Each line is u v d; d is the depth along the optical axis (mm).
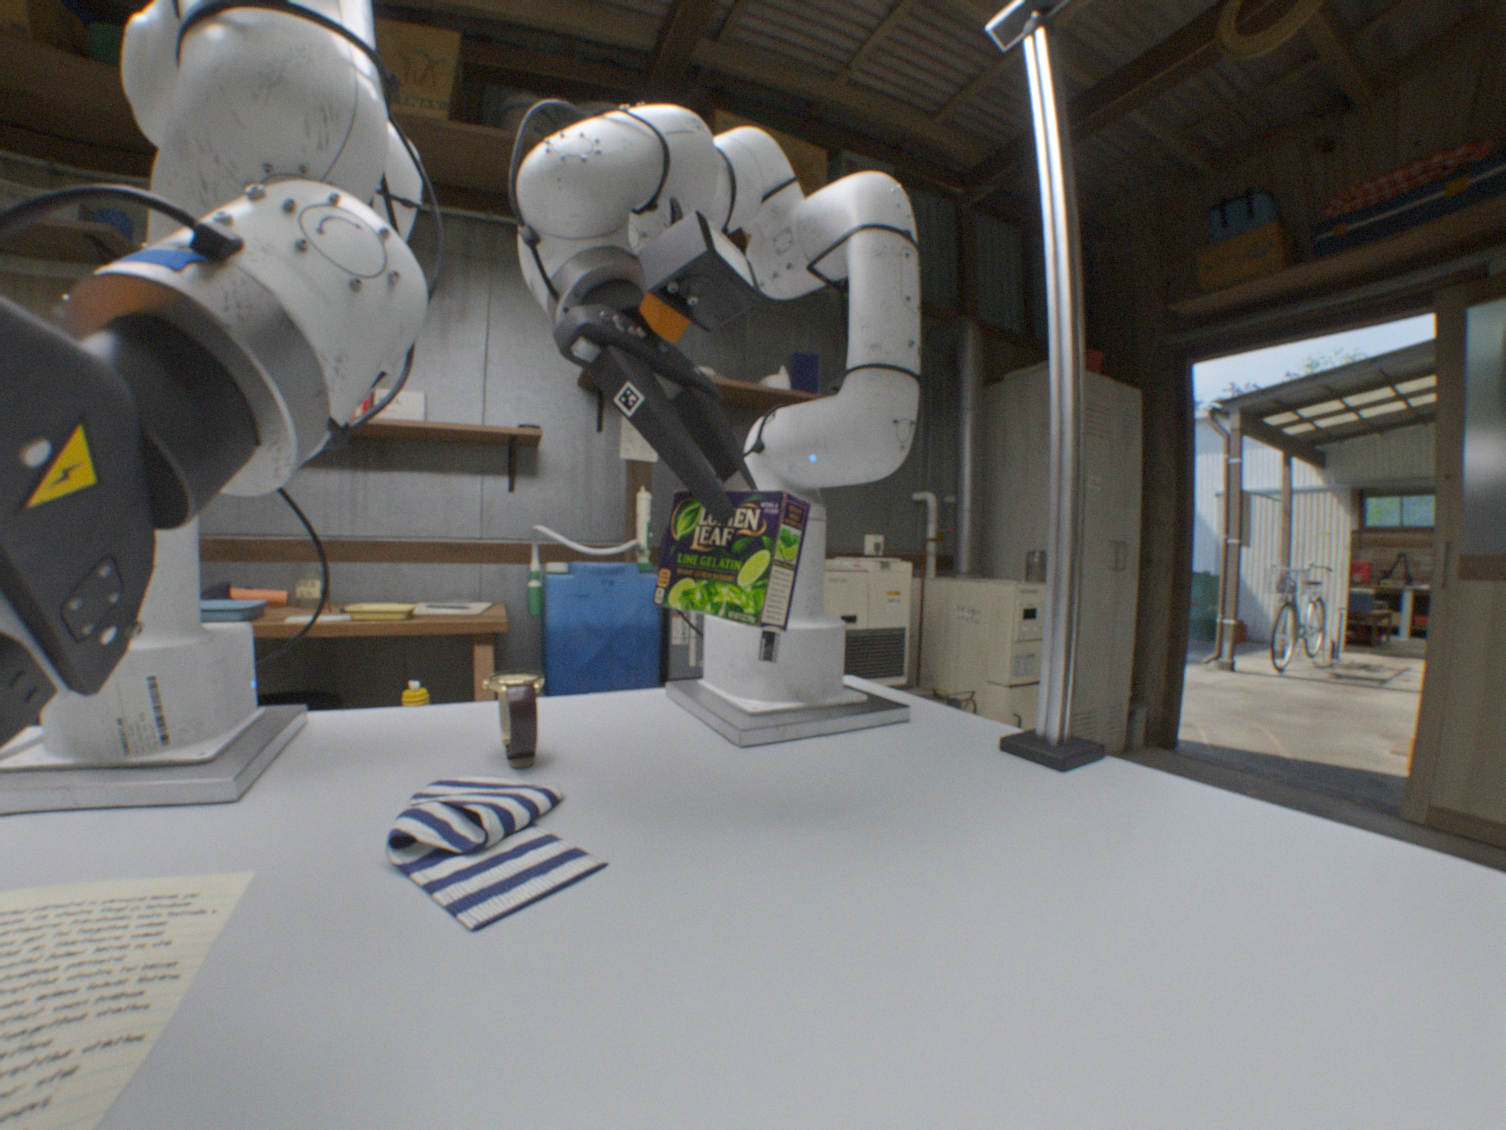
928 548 2325
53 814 237
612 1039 158
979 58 1830
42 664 117
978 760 414
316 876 229
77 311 115
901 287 429
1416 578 6832
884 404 431
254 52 151
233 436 135
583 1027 162
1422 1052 126
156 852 223
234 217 136
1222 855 254
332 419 165
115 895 186
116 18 1197
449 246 1611
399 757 385
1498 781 1380
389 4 1449
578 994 177
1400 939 169
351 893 220
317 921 198
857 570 1783
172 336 119
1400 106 1567
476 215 1617
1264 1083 122
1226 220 2015
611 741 446
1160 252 2532
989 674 1980
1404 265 1572
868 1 1603
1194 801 322
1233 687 3936
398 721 468
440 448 1650
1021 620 1908
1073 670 412
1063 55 1663
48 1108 108
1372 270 1642
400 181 324
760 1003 176
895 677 1868
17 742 321
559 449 1799
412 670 1654
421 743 417
